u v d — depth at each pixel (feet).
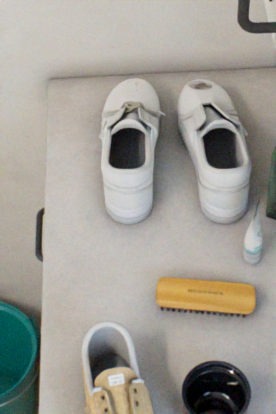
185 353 4.135
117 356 4.064
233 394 3.954
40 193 6.126
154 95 5.044
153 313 4.282
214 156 4.881
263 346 4.160
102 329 3.919
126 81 5.106
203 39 5.312
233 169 4.409
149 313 4.283
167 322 4.248
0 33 5.173
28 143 5.793
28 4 5.049
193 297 4.229
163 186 4.826
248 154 4.568
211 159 4.866
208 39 5.315
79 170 4.905
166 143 5.042
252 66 5.484
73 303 4.322
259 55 5.428
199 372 3.869
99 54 5.333
